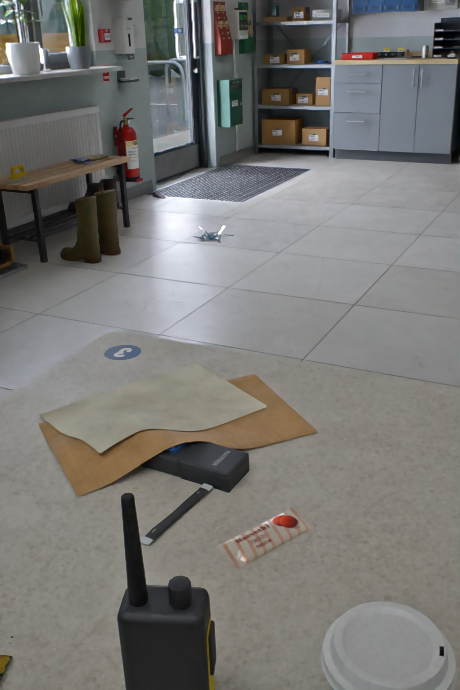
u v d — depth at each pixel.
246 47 6.853
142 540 0.704
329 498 0.765
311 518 0.735
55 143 4.611
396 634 0.465
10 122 4.228
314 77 7.326
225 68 6.674
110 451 0.827
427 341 2.966
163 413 0.937
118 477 0.798
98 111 4.940
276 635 0.595
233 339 3.041
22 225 4.589
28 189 3.911
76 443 0.854
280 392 0.990
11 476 0.820
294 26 7.225
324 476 0.803
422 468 0.812
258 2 7.064
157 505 0.762
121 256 4.208
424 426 0.896
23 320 3.310
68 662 0.576
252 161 7.062
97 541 0.711
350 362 2.802
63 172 4.269
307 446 0.861
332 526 0.722
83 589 0.650
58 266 4.063
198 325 3.195
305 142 7.278
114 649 0.586
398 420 0.911
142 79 5.529
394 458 0.832
